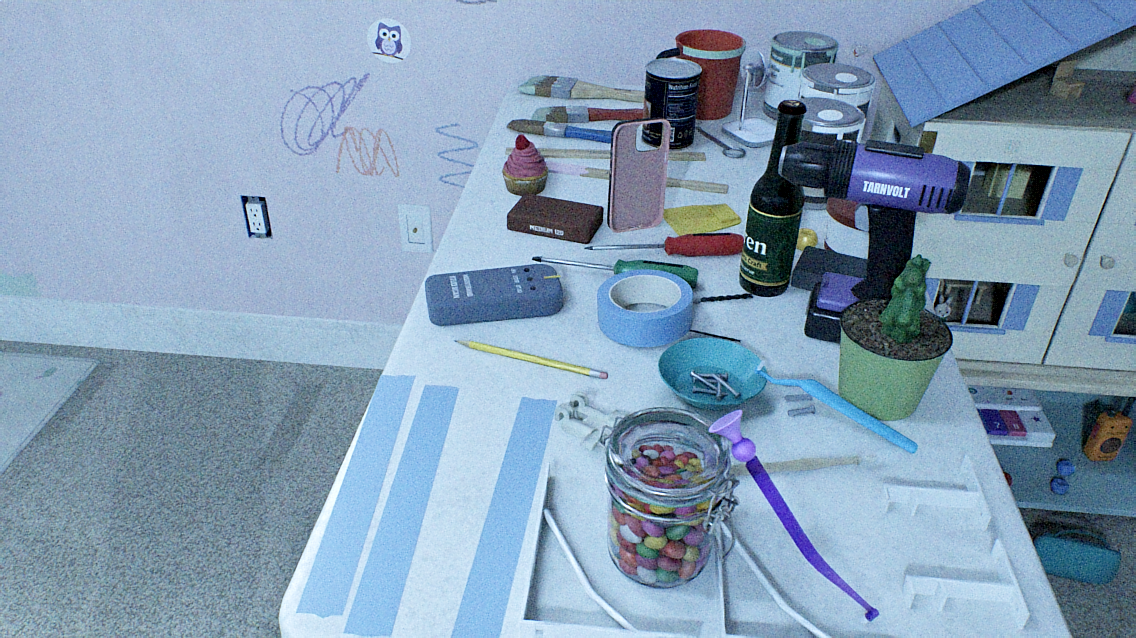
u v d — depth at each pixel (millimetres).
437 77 1735
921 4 1575
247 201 1958
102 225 2003
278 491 1806
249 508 1766
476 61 1710
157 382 2082
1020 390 1943
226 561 1658
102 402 2019
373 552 737
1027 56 1307
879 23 1600
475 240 1165
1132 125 1351
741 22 1622
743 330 1010
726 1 1604
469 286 1017
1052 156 1360
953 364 966
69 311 2135
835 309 970
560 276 1038
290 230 1963
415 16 1673
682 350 944
